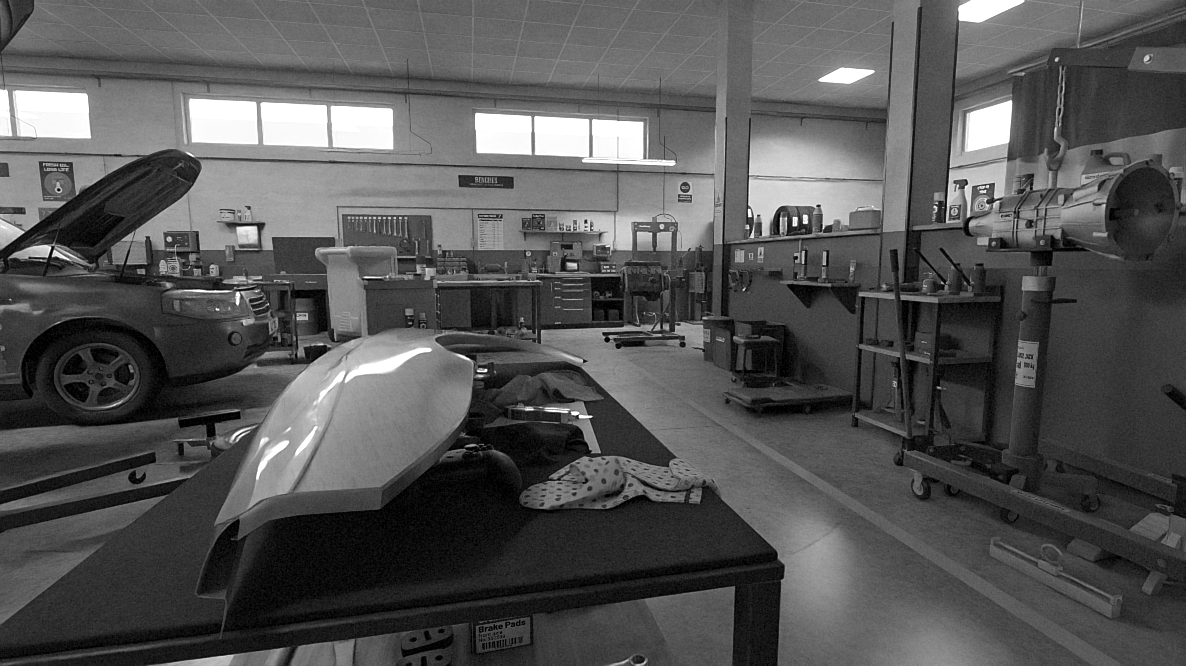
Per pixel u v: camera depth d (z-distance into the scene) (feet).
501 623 2.943
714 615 5.706
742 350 17.482
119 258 26.562
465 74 28.393
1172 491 7.273
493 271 29.980
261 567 1.776
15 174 25.738
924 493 8.357
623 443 2.995
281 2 20.402
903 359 9.139
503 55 25.754
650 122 31.997
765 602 1.875
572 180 31.411
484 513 2.162
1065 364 9.169
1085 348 8.858
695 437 11.520
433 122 29.464
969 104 29.720
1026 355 7.960
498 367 5.170
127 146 26.587
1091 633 5.382
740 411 13.514
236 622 1.521
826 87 30.594
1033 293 7.843
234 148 27.586
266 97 27.803
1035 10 21.099
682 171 32.749
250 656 2.913
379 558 1.832
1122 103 12.295
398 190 29.477
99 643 1.451
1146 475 7.608
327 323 29.473
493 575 1.732
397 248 29.696
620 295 31.379
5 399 11.858
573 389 4.032
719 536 1.976
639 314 33.192
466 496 2.319
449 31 23.082
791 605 5.867
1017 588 6.142
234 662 2.868
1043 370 7.912
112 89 26.187
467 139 29.935
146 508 8.198
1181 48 6.138
